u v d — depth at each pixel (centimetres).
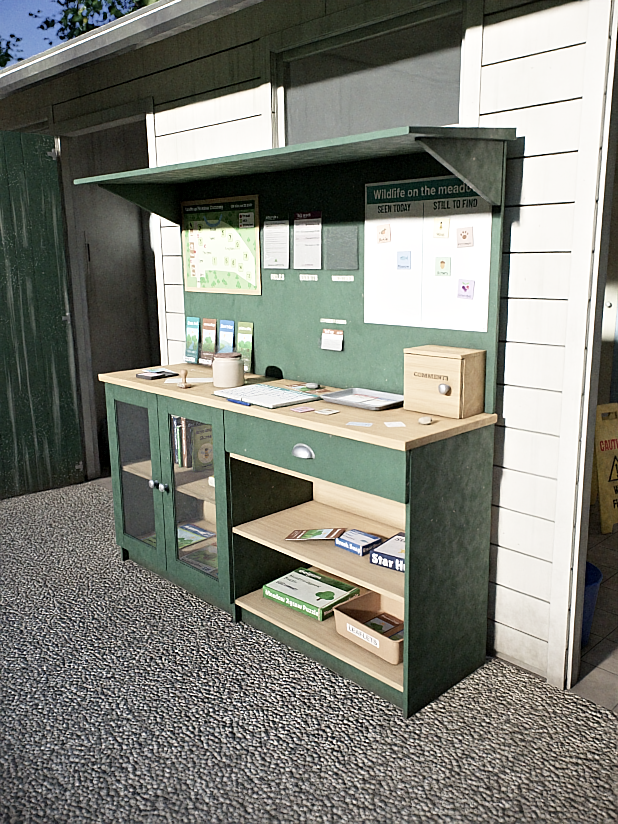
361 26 255.5
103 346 538.2
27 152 404.1
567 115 206.8
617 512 367.2
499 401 236.8
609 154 203.2
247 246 302.9
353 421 224.6
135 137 533.0
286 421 234.3
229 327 320.7
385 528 269.1
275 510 286.6
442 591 226.0
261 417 243.1
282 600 272.9
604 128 201.4
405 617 215.9
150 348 564.8
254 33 290.6
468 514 230.4
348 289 267.4
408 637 216.5
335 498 291.0
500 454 239.8
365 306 262.3
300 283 285.0
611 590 304.1
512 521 240.6
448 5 231.2
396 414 233.4
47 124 428.0
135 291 550.3
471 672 245.5
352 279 265.2
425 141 189.8
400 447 201.5
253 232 298.8
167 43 331.2
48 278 421.4
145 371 324.8
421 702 226.4
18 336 416.1
